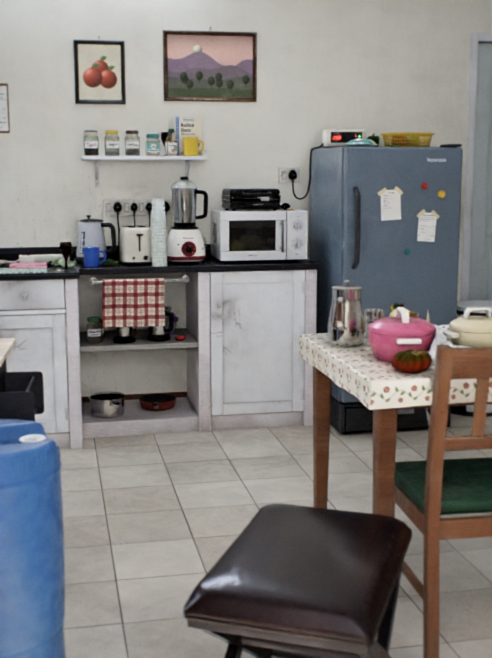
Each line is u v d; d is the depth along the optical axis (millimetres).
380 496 2650
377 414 2617
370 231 4535
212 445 4557
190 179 5010
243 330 4745
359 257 4545
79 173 4890
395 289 4609
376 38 5084
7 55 4725
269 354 4793
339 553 2166
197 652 2605
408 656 2582
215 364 4736
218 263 4738
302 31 4999
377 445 2630
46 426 4456
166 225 4965
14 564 2273
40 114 4803
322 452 3279
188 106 4945
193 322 4852
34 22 4725
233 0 4901
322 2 4995
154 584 3032
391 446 2629
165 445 4558
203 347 4706
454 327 2931
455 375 2363
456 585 3021
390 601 2290
